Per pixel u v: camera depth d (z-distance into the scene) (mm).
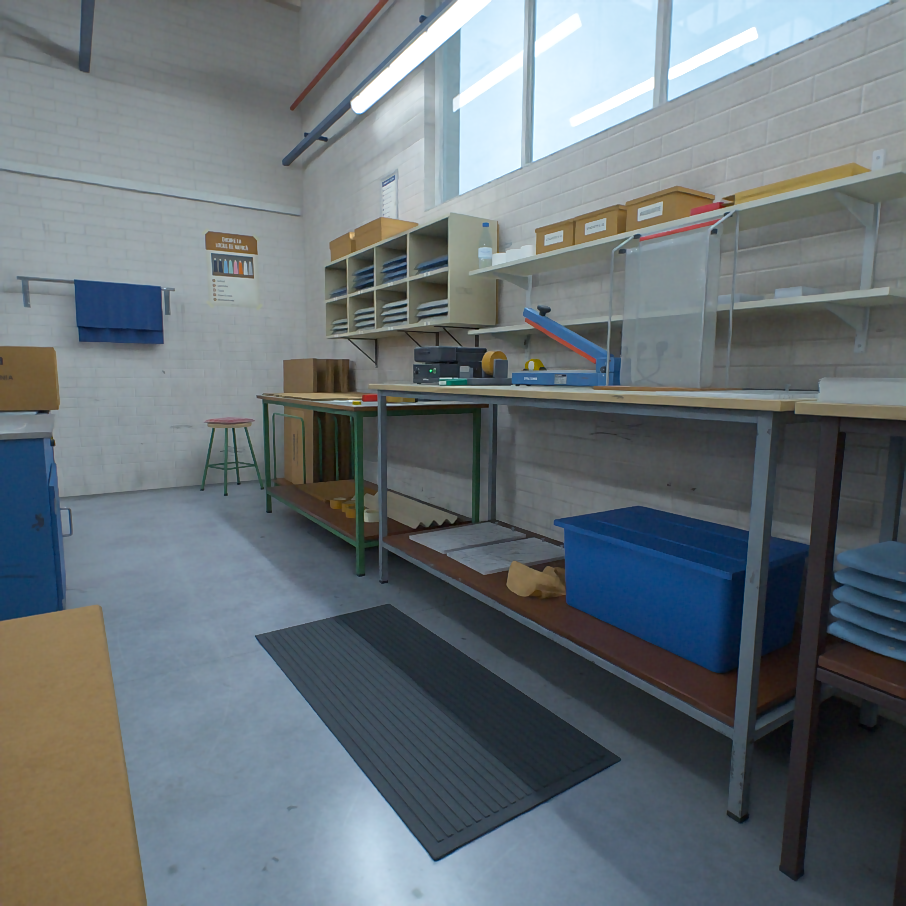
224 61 4748
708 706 1305
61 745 314
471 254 2842
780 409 1097
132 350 4634
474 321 2897
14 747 312
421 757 1456
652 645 1598
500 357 2403
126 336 4492
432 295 3210
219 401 5029
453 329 3251
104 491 4642
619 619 1692
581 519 1864
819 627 1046
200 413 4958
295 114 5093
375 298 3467
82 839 251
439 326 3006
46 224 4248
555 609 1839
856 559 1085
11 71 4046
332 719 1614
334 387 4552
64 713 343
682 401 1270
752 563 1193
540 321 2163
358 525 2734
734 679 1421
